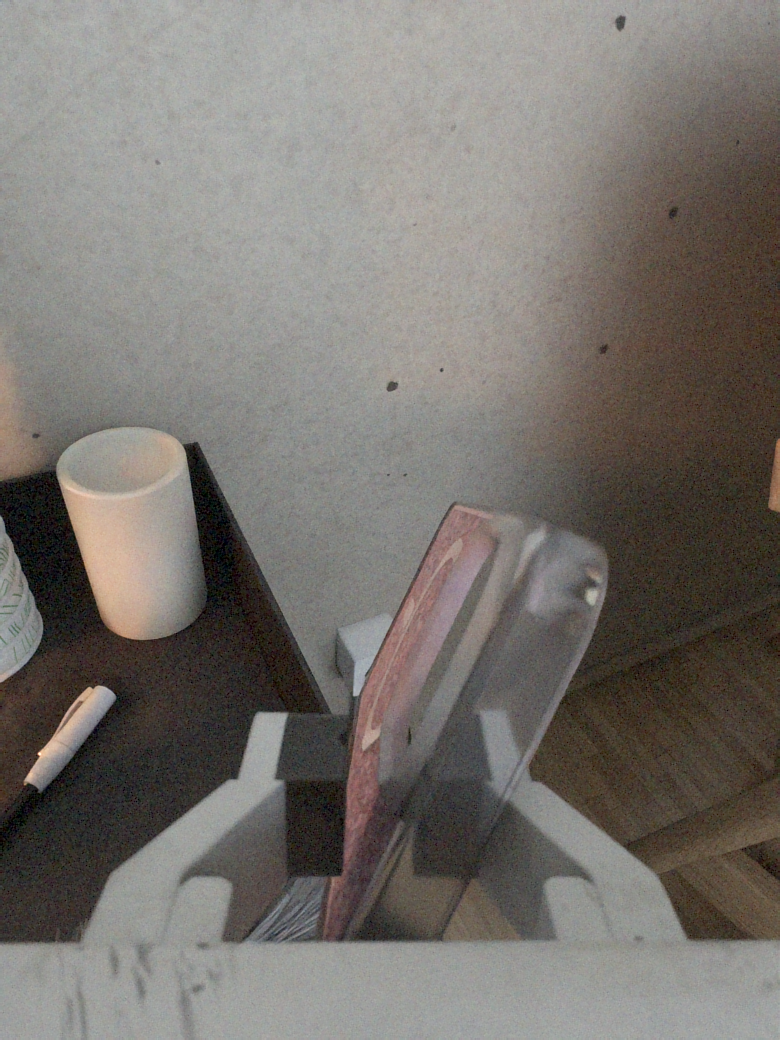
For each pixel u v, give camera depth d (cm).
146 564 39.5
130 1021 5.5
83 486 37.0
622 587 95.6
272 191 41.6
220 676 41.9
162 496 37.4
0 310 38.7
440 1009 5.7
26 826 34.4
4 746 37.4
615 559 89.7
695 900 85.6
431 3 39.3
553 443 69.0
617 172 52.4
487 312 54.9
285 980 5.9
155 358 44.6
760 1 49.0
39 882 32.5
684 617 112.5
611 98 48.3
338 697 79.4
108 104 35.2
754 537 105.9
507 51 42.9
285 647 36.7
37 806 35.2
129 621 42.2
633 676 111.1
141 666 42.0
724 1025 5.7
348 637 70.5
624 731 103.2
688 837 57.4
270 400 50.6
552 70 45.1
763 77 53.2
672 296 63.8
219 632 44.5
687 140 53.6
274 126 39.4
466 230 49.4
